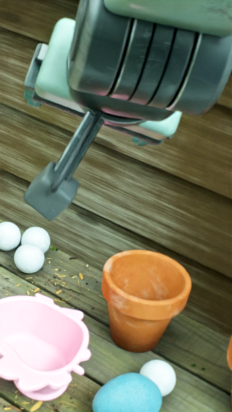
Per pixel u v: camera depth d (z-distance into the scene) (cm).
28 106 108.0
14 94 108.9
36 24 101.2
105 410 77.4
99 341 92.0
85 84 34.1
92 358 89.2
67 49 45.0
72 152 43.1
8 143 114.2
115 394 77.4
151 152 97.5
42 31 100.9
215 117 90.5
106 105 40.4
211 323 102.7
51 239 116.4
